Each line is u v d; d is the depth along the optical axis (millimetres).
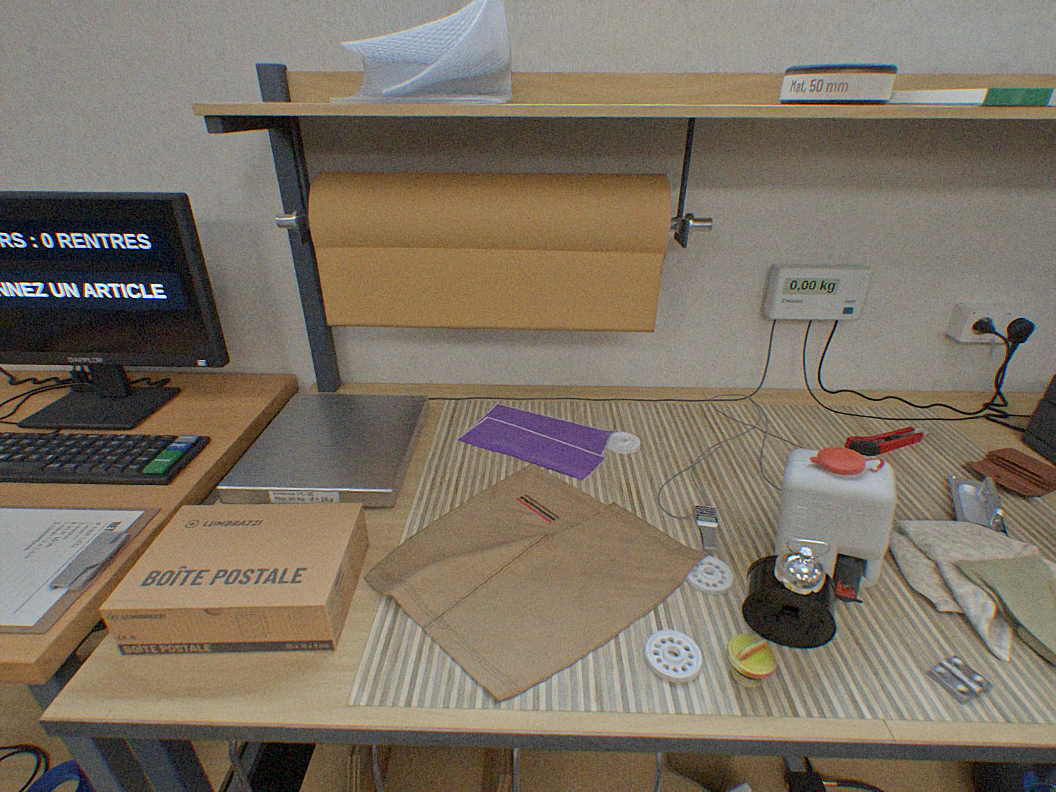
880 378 1271
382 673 635
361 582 756
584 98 989
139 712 594
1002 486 950
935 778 1205
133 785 827
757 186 1086
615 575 765
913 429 1081
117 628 631
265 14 974
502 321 1000
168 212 954
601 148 1061
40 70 1023
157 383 1234
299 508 770
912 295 1180
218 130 805
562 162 1075
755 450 1046
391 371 1294
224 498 879
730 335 1232
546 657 650
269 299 1219
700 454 1033
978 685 610
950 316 1199
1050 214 1097
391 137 1061
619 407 1191
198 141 1073
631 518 870
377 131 1057
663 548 812
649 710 598
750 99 983
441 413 1166
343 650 662
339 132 1060
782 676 634
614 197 911
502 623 694
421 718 590
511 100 993
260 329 1253
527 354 1265
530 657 648
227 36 991
